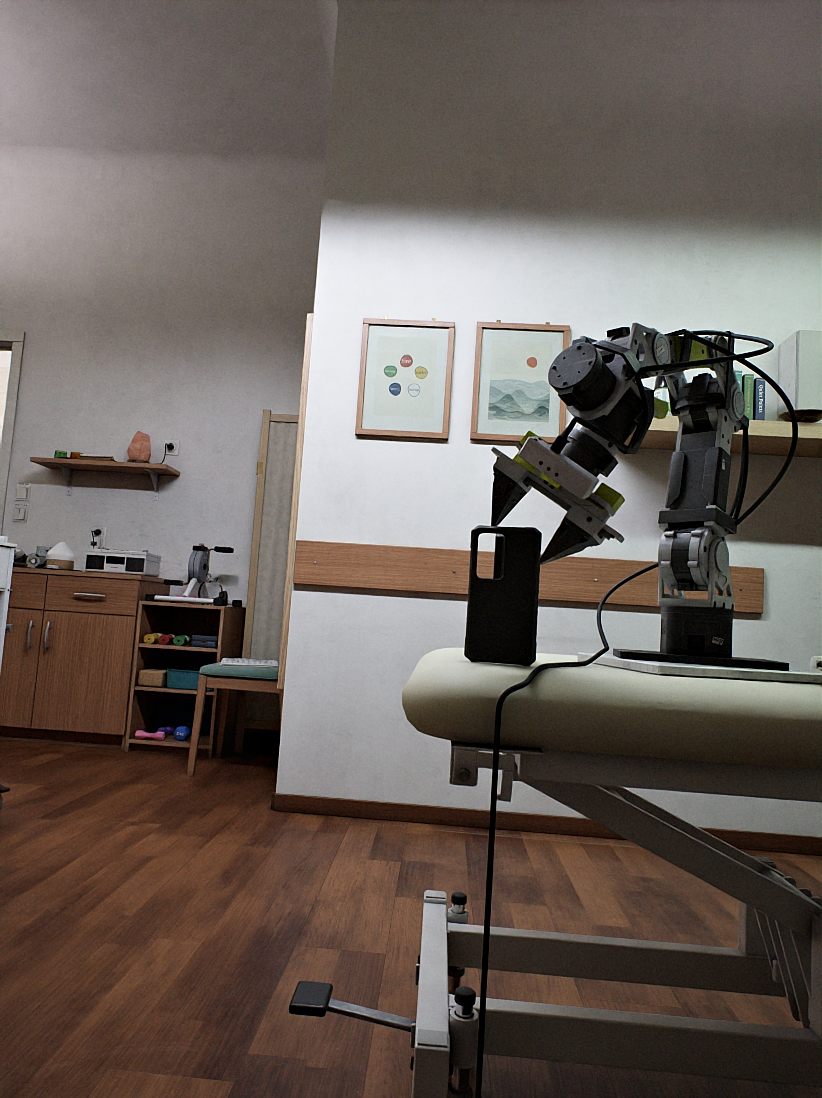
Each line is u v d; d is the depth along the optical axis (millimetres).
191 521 3965
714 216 2743
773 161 2752
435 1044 836
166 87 3559
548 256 2762
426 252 2788
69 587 3537
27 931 1562
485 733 798
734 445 2546
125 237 4139
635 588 2612
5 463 4035
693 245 2737
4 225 4184
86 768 3063
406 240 2796
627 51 2822
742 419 1076
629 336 855
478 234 2784
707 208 2748
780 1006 1454
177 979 1405
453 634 2647
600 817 983
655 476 2664
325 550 2682
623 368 844
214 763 3320
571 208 2775
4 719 3493
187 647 3486
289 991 1388
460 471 2702
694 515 1015
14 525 4014
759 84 2783
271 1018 1293
